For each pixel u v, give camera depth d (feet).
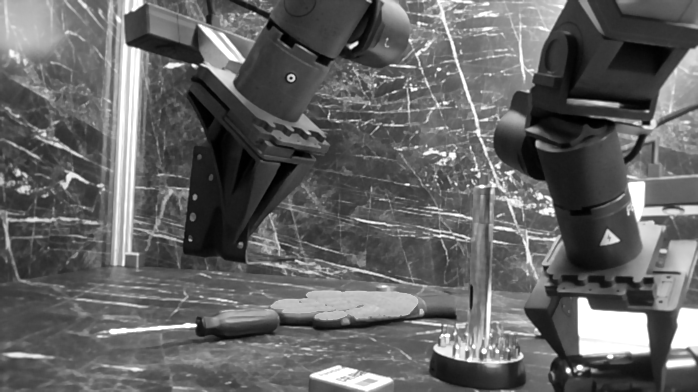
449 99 3.643
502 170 3.573
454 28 3.645
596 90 1.373
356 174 3.751
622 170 1.440
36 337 1.990
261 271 3.865
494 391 1.616
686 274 1.476
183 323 2.300
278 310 2.405
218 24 1.719
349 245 3.752
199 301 2.788
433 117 3.661
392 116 3.711
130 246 4.031
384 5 1.512
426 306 2.575
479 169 3.600
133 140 4.025
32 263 3.273
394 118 3.709
